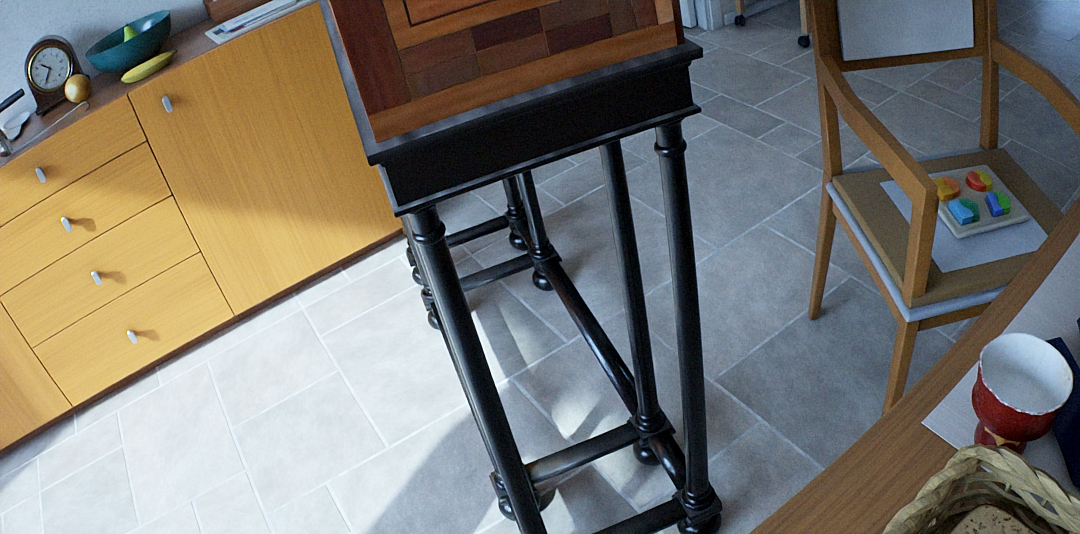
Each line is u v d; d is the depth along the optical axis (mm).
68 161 1631
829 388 1517
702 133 2462
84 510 1650
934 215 954
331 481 1612
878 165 1363
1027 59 1117
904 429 538
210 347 2098
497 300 1998
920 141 2170
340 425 1747
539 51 714
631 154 2441
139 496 1665
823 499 511
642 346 1287
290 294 2223
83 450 1837
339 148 2041
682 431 1528
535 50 712
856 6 1222
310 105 1939
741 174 2224
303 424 1773
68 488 1723
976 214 1115
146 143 1734
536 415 1654
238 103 1828
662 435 1403
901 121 2284
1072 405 476
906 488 495
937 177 1226
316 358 1962
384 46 664
